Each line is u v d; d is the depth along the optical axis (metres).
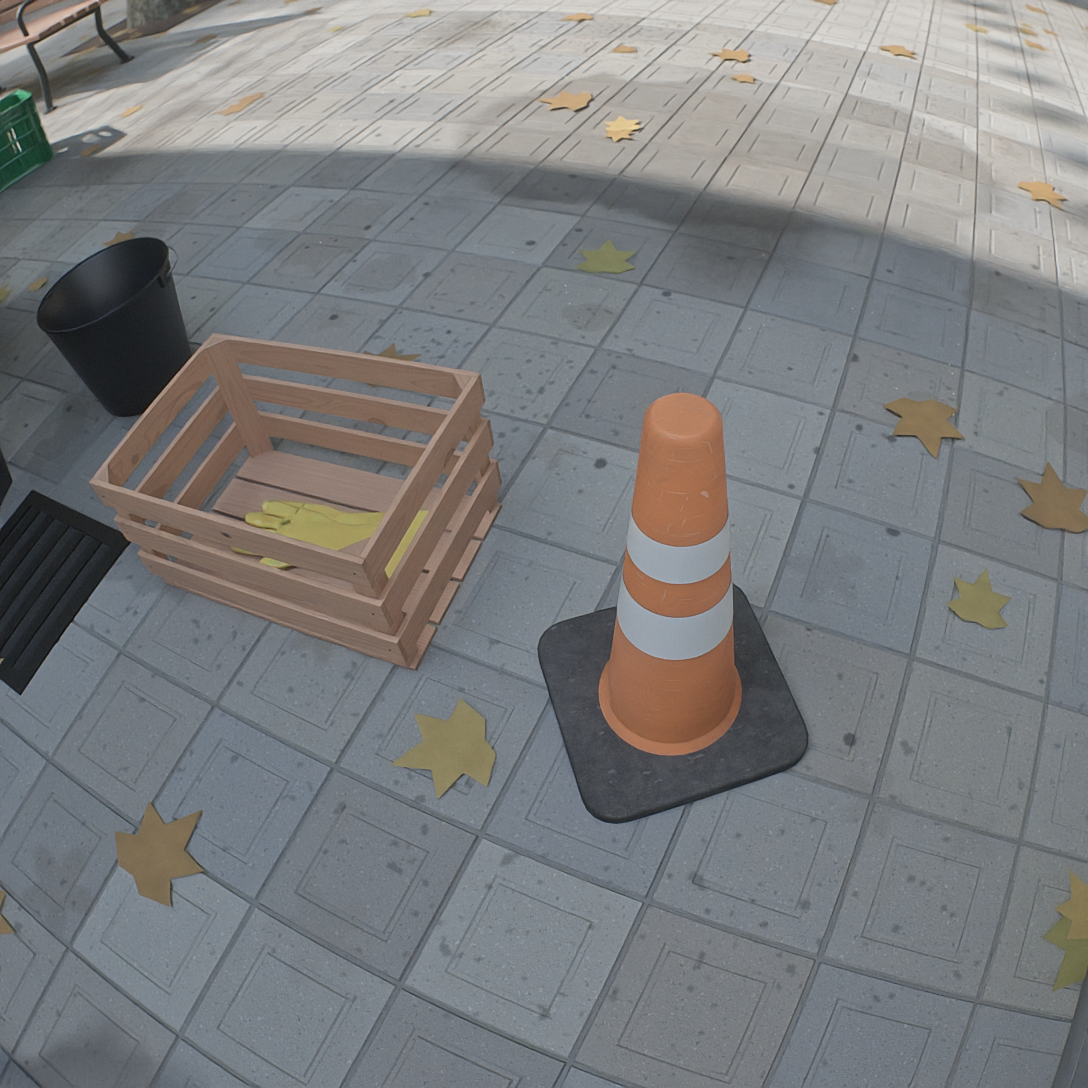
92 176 2.253
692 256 1.547
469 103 2.124
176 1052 0.762
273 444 1.330
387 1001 0.806
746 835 0.890
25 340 1.667
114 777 0.986
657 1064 0.743
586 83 2.154
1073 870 0.799
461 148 1.937
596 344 1.403
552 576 1.125
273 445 1.328
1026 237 1.569
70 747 1.016
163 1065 0.754
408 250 1.645
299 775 0.977
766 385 1.312
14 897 0.881
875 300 1.435
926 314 1.405
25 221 2.142
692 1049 0.749
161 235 1.863
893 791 0.899
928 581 1.070
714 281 1.492
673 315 1.436
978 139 1.891
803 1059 0.726
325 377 1.419
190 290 1.666
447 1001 0.802
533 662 1.050
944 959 0.769
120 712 1.046
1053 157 1.838
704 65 2.212
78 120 2.750
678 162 1.797
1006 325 1.379
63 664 1.101
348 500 1.227
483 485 1.117
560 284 1.519
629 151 1.846
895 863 0.846
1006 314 1.400
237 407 1.221
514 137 1.945
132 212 1.995
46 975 0.812
